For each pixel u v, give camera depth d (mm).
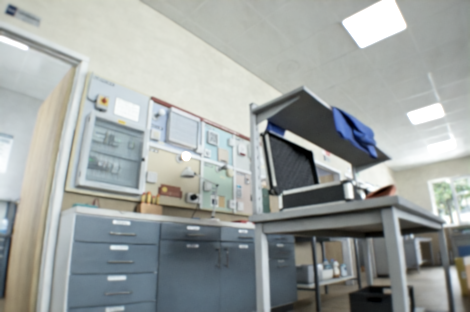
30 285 1666
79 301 1447
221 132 3077
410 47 3385
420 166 8446
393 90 4359
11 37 1805
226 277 2271
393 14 2879
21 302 1768
